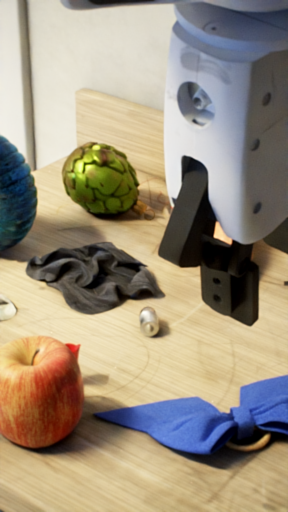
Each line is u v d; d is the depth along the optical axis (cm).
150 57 129.5
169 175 55.6
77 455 91.2
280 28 50.3
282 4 47.8
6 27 139.8
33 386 88.5
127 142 133.8
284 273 114.5
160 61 128.9
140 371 100.7
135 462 90.4
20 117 144.0
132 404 96.7
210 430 90.6
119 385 99.0
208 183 54.3
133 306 109.6
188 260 55.7
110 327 106.6
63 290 110.1
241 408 93.1
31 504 87.2
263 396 97.0
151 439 92.8
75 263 114.1
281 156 53.9
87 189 121.6
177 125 53.3
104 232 122.0
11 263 116.7
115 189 121.6
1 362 89.8
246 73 49.9
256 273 59.6
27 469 89.8
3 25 140.0
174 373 100.4
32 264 116.3
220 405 96.5
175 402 96.5
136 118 131.6
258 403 96.1
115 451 91.6
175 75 52.1
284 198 55.9
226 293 60.4
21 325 107.0
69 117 140.8
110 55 133.1
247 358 102.2
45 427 89.9
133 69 131.7
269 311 108.7
